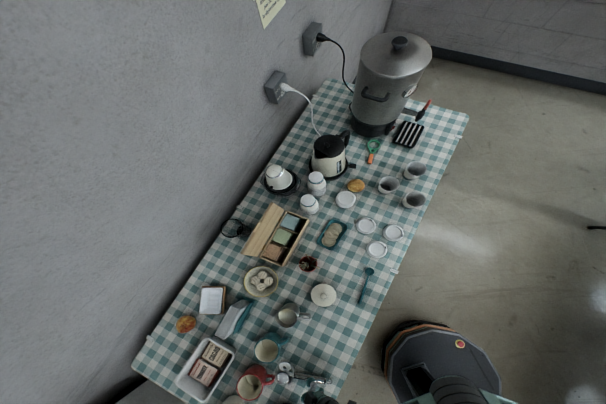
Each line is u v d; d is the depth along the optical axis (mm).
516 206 1660
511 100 1917
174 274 977
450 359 1213
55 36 345
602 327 1403
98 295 666
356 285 916
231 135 849
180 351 900
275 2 710
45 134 390
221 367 855
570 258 1530
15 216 409
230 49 648
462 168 1779
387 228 956
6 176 373
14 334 510
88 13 364
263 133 1054
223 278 969
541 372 1364
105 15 383
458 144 1841
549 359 1379
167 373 881
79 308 630
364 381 1426
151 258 793
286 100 1093
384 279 914
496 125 1862
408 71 693
